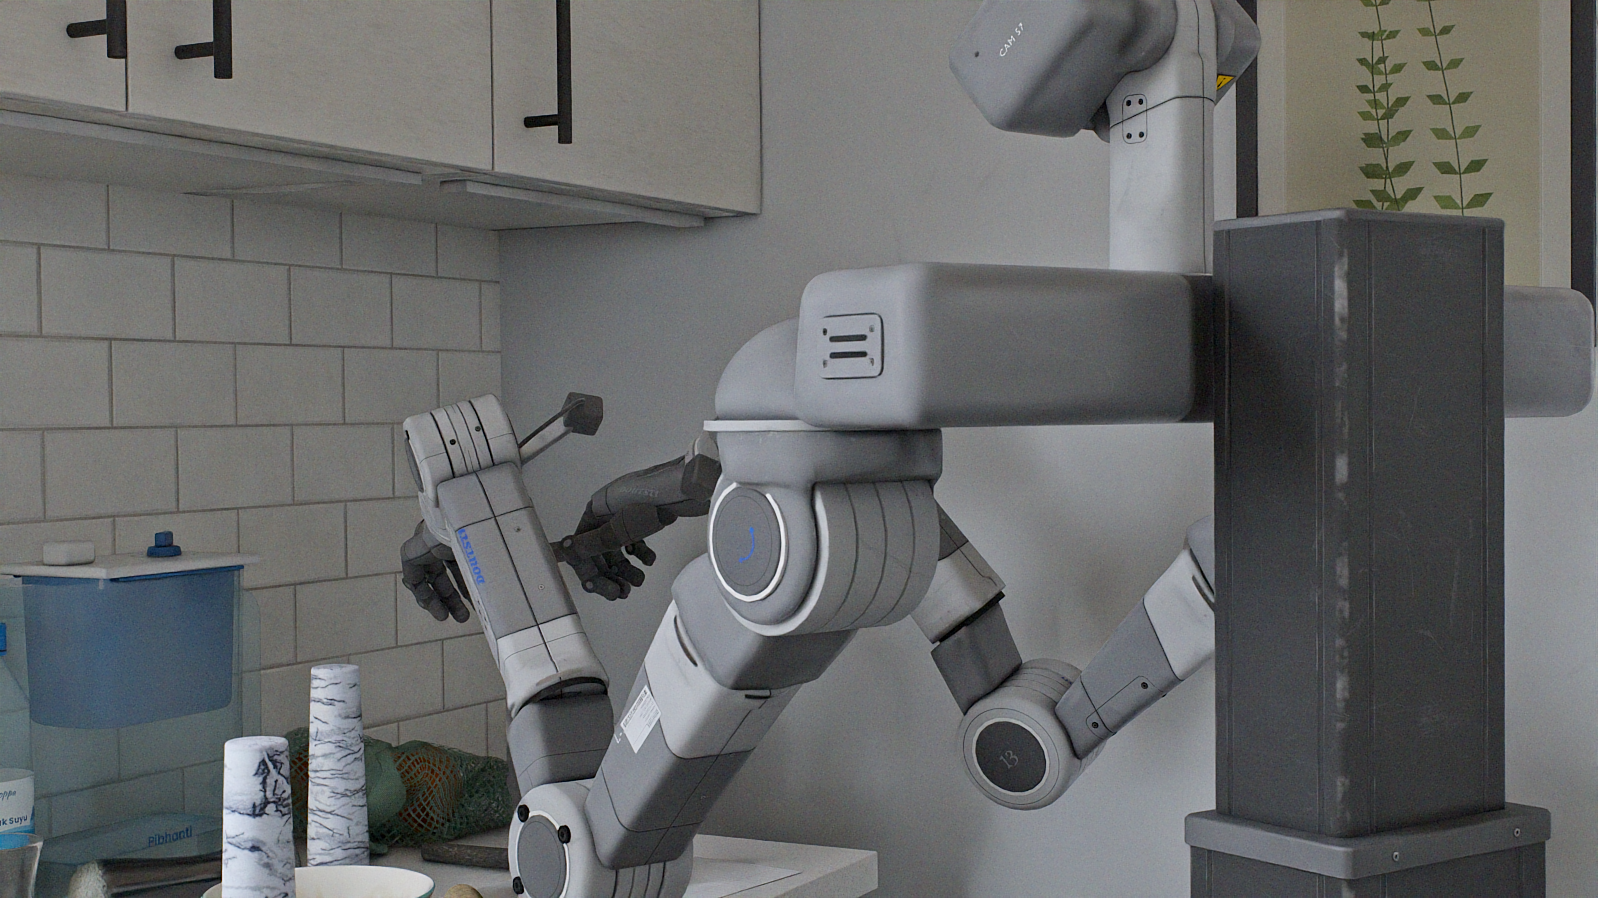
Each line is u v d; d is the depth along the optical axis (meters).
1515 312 1.248
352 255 2.059
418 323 2.151
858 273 1.036
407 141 1.618
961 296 1.005
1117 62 1.208
